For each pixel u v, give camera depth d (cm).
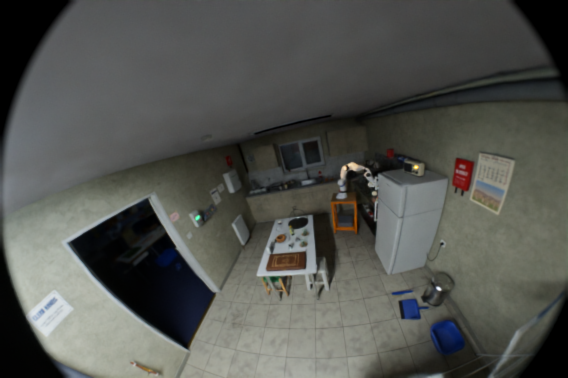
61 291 37.0
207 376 94.8
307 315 156.1
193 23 14.0
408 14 16.4
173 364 92.6
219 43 20.9
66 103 11.9
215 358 114.8
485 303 65.5
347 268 209.2
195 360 110.5
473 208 88.8
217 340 136.2
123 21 7.8
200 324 157.1
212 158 264.8
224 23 16.3
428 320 104.9
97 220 78.8
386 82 67.2
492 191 68.2
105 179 89.2
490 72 35.5
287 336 135.6
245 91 50.5
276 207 379.6
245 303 186.5
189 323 158.3
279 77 45.3
